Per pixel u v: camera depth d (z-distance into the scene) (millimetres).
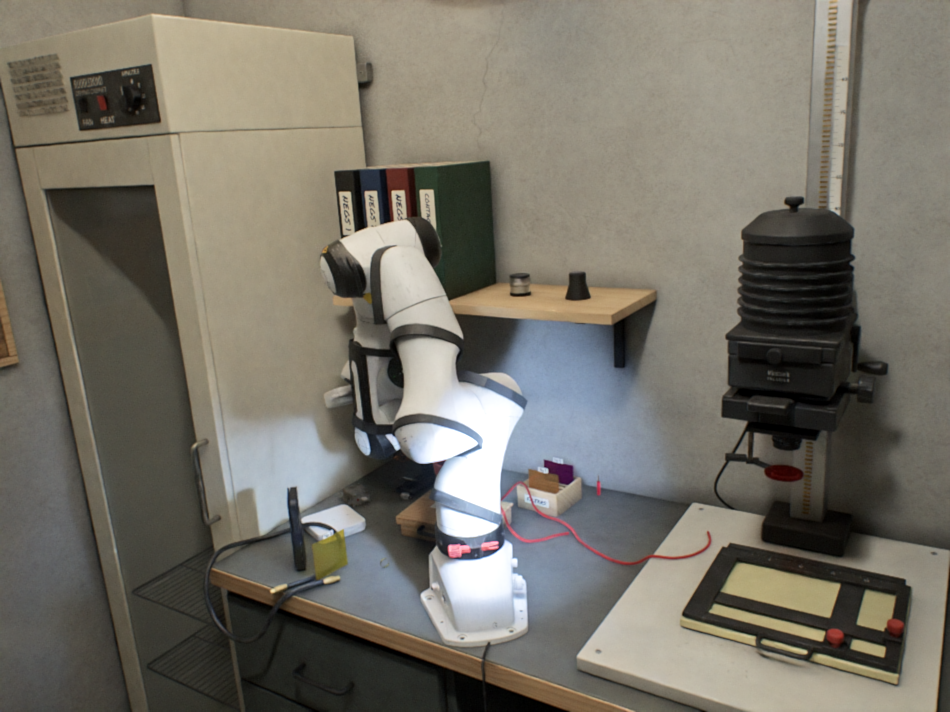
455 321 1311
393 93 1822
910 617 1221
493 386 1304
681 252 1560
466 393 1275
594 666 1167
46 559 1922
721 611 1239
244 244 1599
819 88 1262
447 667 1269
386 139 1865
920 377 1391
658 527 1597
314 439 1825
